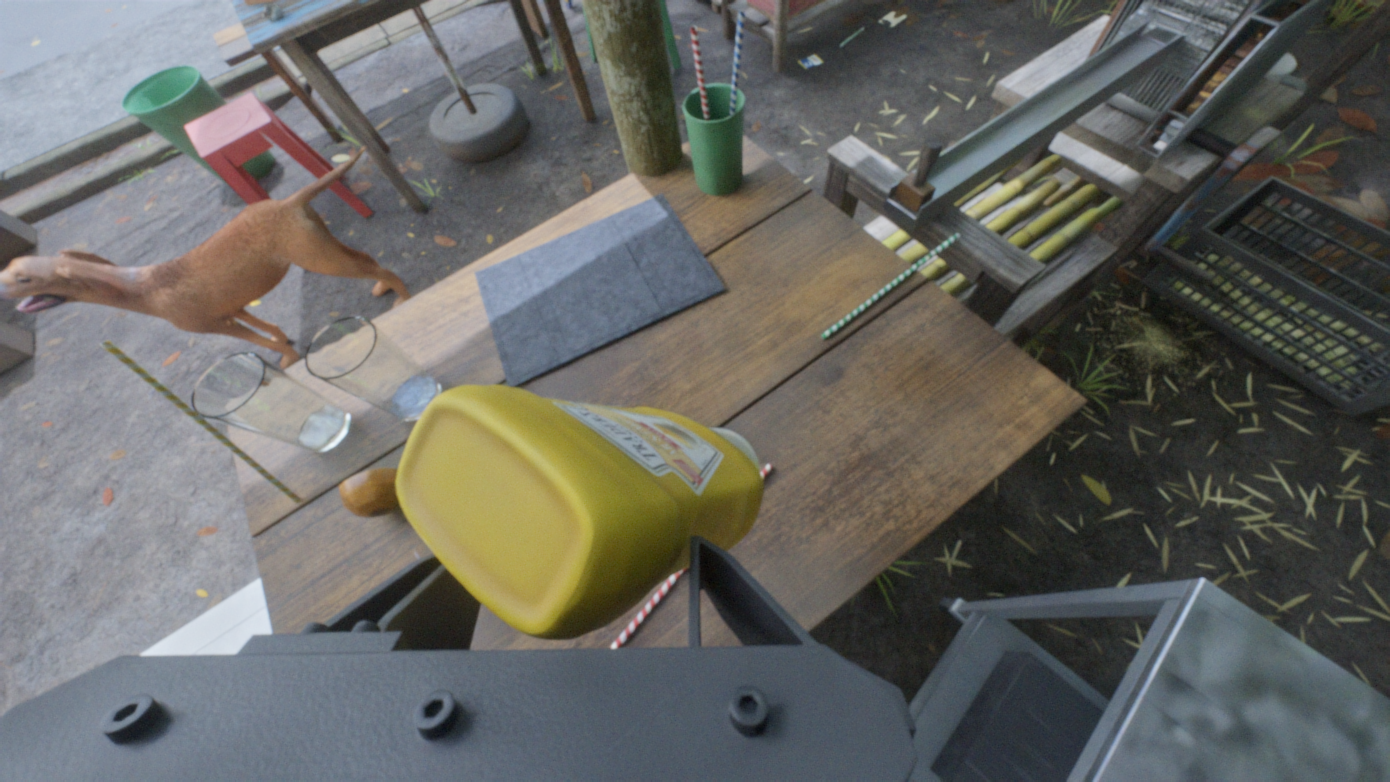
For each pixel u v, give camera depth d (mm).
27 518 1582
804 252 581
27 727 60
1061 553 1192
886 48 2194
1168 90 857
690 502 132
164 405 1732
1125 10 770
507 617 104
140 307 1377
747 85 2188
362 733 58
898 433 466
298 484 516
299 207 1434
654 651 67
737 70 502
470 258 1891
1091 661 1087
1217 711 456
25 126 2649
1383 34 960
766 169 653
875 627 1166
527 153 2147
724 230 611
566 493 101
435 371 563
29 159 2487
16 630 1412
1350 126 1655
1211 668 471
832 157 767
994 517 1247
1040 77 924
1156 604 553
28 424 1765
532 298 592
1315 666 463
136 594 1420
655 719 59
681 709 60
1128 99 830
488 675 64
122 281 1328
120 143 2569
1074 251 943
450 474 118
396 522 484
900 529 427
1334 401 1261
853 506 440
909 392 484
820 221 600
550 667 65
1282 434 1258
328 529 489
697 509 136
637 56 531
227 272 1418
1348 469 1203
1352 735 438
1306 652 469
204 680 65
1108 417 1329
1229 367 1352
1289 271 1422
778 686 62
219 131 1709
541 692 62
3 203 2449
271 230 1402
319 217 1535
